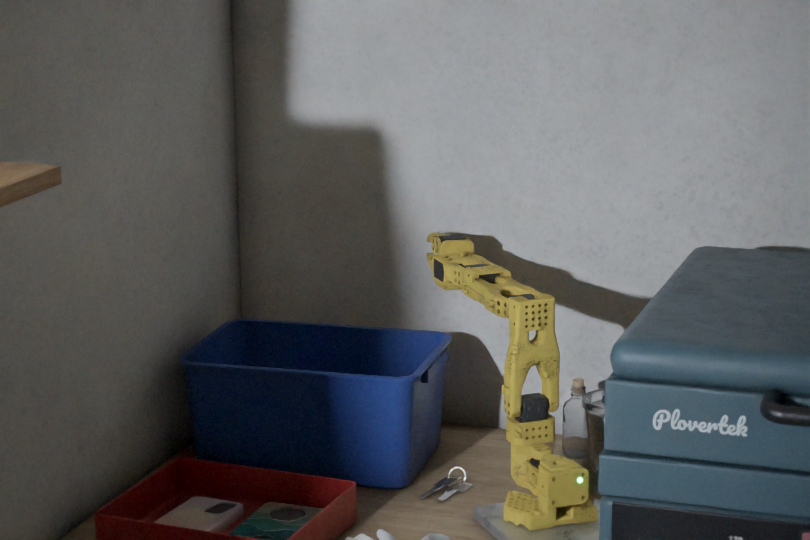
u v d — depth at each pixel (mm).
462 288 2262
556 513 2134
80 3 2105
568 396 2456
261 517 2155
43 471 2105
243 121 2520
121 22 2200
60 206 2097
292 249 2541
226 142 2506
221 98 2480
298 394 2268
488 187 2423
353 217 2499
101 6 2152
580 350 2435
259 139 2518
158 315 2351
